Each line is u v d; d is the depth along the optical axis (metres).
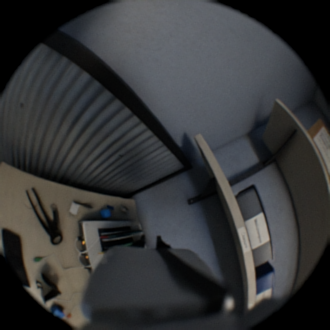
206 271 0.057
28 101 0.064
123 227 0.402
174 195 0.552
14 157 0.120
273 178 0.333
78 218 0.294
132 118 0.241
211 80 0.195
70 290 0.100
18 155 0.130
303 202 0.159
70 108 0.151
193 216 0.476
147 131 0.293
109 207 0.449
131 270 0.054
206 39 0.091
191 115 0.295
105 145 0.283
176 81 0.192
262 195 0.347
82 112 0.174
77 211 0.303
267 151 0.373
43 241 0.137
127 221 0.441
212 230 0.415
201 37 0.088
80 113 0.173
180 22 0.055
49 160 0.231
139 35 0.079
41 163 0.218
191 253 0.095
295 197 0.216
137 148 0.342
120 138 0.285
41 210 0.178
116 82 0.139
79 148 0.251
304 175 0.150
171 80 0.188
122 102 0.180
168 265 0.066
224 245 0.365
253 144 0.419
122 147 0.317
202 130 0.367
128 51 0.107
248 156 0.422
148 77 0.171
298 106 0.229
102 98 0.167
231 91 0.226
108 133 0.251
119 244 0.335
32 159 0.187
